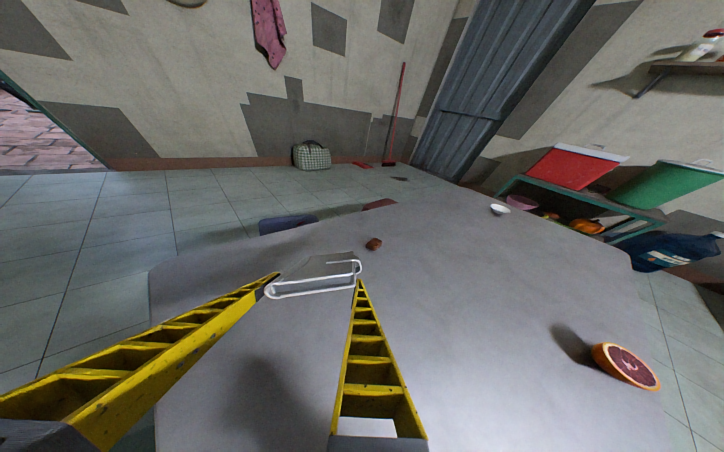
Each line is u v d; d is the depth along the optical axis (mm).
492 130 1923
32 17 775
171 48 1015
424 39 1709
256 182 1500
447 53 1843
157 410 163
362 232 437
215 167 1586
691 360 809
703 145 1109
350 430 173
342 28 1337
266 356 208
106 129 1109
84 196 1011
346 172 2079
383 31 1487
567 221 1704
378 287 314
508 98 1729
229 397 177
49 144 1435
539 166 1456
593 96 1320
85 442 54
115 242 803
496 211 668
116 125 1118
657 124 1188
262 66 1264
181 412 164
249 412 171
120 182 1177
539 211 1801
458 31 1706
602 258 534
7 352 475
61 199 962
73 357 488
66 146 1456
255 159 1715
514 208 760
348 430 173
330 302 276
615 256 559
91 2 815
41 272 650
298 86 1462
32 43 814
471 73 1840
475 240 496
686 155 1163
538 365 252
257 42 1119
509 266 426
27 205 890
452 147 2309
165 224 942
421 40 1701
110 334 541
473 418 195
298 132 1739
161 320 220
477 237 511
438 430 183
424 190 2029
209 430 159
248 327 229
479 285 359
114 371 64
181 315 96
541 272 428
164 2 905
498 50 1628
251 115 1442
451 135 2252
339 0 1221
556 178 1414
